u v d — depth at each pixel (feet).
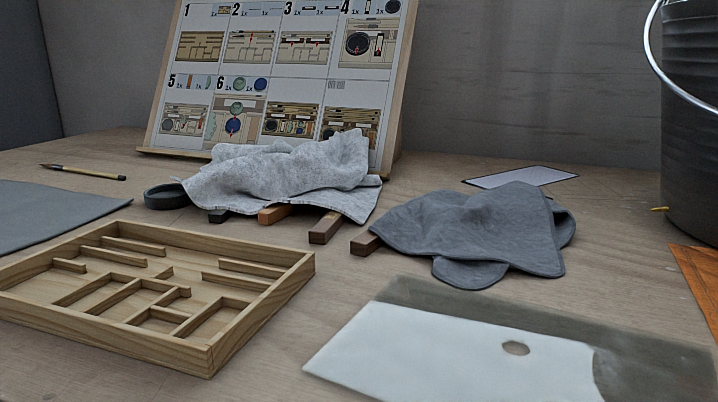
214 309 1.164
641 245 1.577
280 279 1.206
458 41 2.646
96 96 3.714
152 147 2.733
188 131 2.670
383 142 2.291
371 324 1.147
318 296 1.270
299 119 2.458
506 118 2.682
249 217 1.816
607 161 2.566
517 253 1.488
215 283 1.309
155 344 0.985
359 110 2.359
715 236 1.504
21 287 1.288
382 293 1.284
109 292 1.263
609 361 1.018
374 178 2.098
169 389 0.937
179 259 1.448
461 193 1.913
